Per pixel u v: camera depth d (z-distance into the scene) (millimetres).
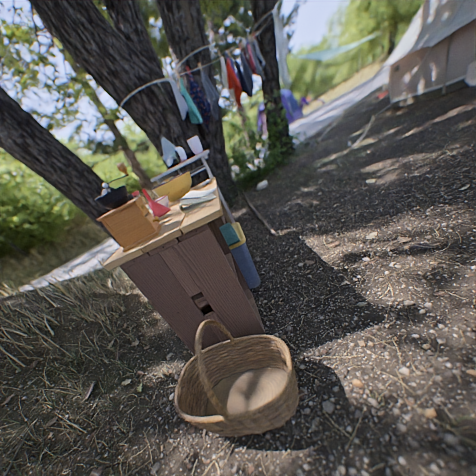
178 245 652
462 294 694
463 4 2441
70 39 1978
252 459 573
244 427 564
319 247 1241
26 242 6100
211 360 757
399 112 3098
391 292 802
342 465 496
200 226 632
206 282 727
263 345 707
